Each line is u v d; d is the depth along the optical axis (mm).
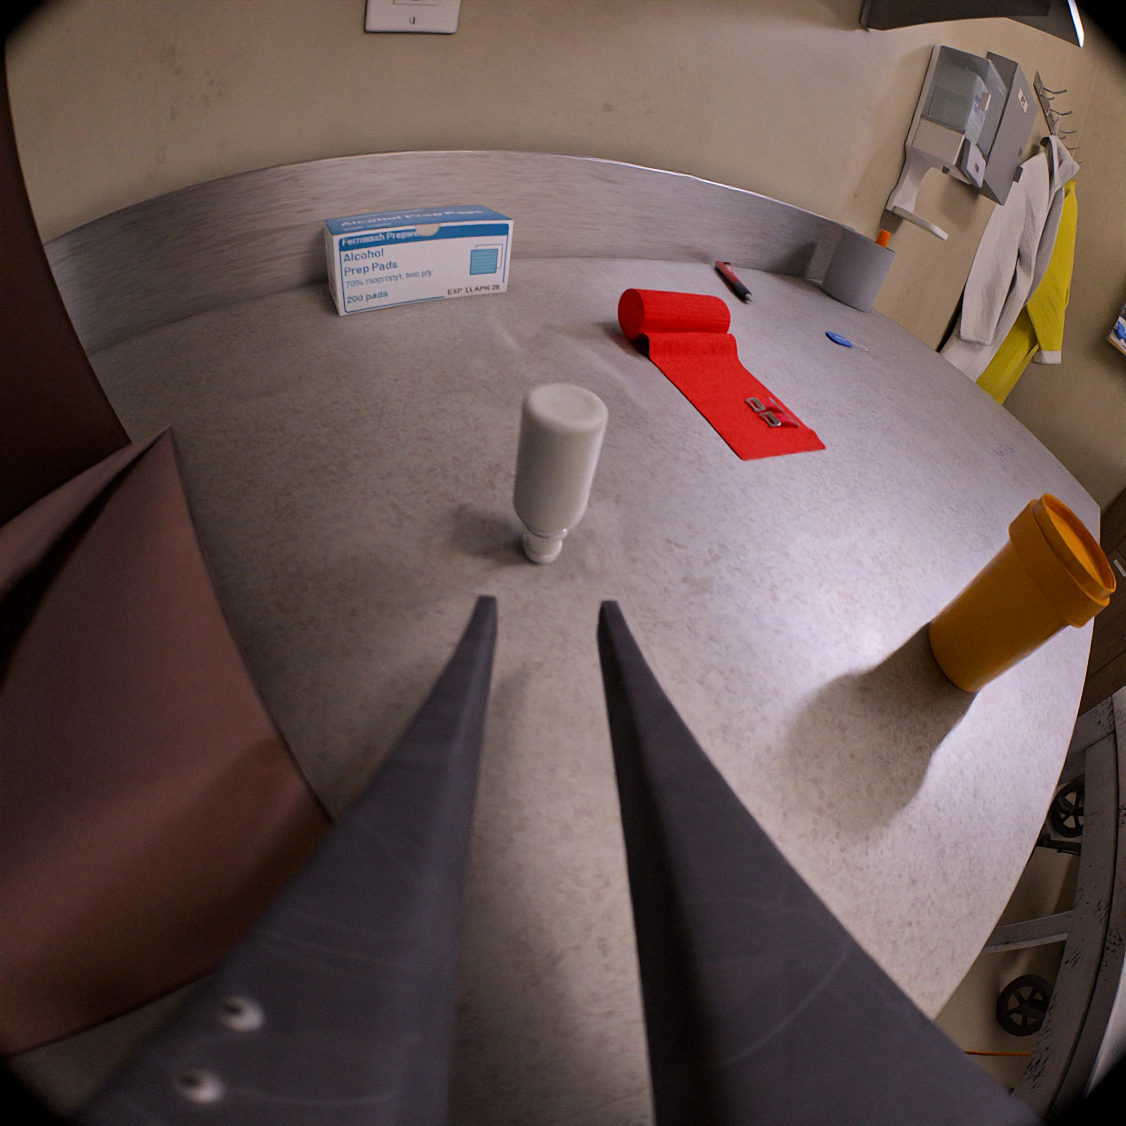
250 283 270
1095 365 907
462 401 210
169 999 53
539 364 241
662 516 178
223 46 135
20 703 85
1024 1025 358
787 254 506
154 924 64
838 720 130
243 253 250
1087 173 556
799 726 128
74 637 106
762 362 295
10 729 78
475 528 162
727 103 332
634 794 53
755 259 492
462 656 73
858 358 357
